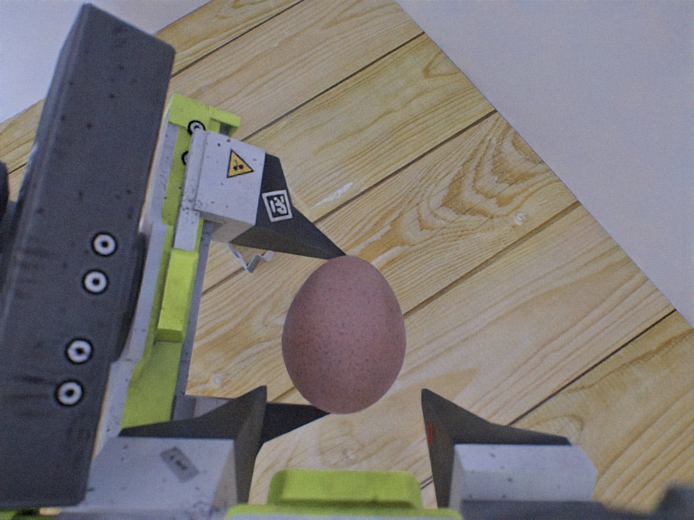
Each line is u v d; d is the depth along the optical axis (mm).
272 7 594
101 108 124
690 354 422
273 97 553
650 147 357
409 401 436
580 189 463
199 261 219
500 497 136
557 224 471
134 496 122
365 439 431
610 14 322
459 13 476
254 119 546
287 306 476
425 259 475
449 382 438
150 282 182
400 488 110
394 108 531
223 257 499
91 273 117
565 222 471
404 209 493
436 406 182
